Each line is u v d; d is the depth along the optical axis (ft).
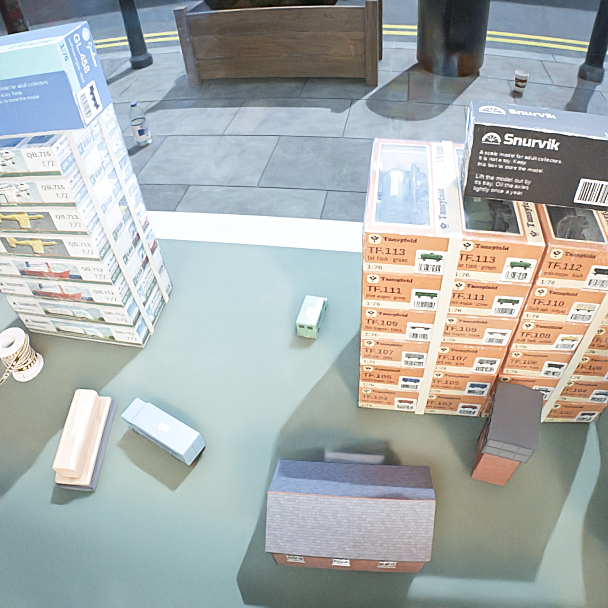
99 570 1.509
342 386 1.979
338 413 1.894
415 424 1.829
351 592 1.422
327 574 1.471
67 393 2.049
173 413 1.949
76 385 2.076
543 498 1.559
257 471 1.752
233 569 1.503
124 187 1.894
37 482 1.753
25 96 1.408
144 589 1.462
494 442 1.407
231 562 1.520
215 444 1.841
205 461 1.793
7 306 2.468
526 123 1.145
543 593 1.335
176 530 1.609
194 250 2.640
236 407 1.950
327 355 2.092
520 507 1.550
